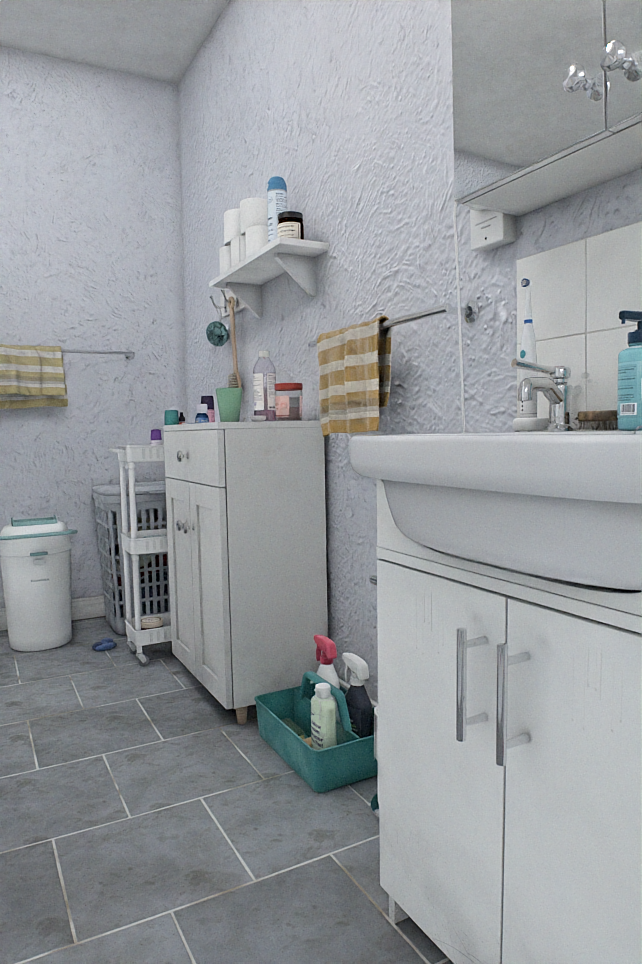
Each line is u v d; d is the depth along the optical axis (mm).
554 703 682
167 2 2277
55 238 2641
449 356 1335
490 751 774
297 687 1733
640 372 875
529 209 1108
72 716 1807
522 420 1056
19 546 2312
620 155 884
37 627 2349
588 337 1025
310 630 1803
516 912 745
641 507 542
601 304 1000
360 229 1604
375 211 1542
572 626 657
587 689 644
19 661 2258
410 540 900
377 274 1549
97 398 2759
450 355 1332
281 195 1816
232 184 2330
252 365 2251
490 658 766
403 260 1455
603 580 587
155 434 2271
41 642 2360
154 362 2866
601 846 635
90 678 2093
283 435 1730
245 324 2288
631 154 880
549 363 1098
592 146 855
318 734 1436
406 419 1478
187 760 1554
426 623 874
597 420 960
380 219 1525
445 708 846
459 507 715
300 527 1770
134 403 2834
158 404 2885
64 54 2576
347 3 1597
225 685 1693
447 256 1323
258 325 2188
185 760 1554
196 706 1866
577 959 666
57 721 1775
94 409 2755
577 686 654
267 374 1920
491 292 1218
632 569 561
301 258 1793
